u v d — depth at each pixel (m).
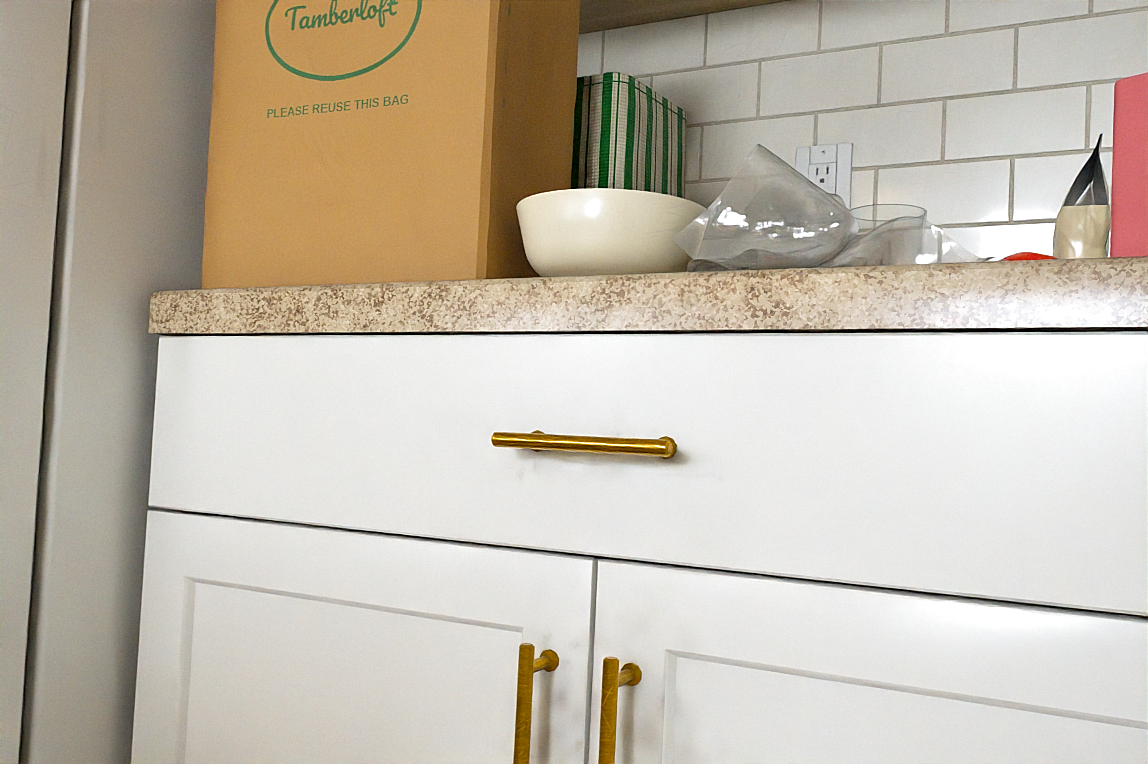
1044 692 0.546
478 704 0.721
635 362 0.671
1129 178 0.613
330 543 0.782
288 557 0.801
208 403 0.852
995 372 0.567
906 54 1.217
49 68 0.811
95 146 0.849
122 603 0.883
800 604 0.610
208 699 0.843
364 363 0.777
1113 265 0.537
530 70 0.862
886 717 0.591
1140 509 0.530
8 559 0.790
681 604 0.646
